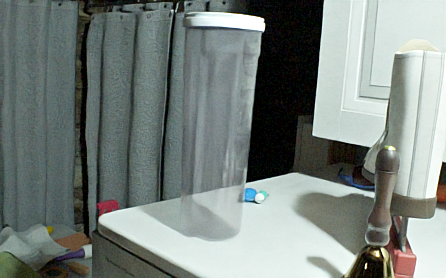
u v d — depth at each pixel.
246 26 0.561
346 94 0.855
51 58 2.293
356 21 0.831
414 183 0.504
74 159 2.442
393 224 0.634
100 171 2.298
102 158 2.275
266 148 3.836
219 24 0.553
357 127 0.841
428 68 0.484
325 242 0.638
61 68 2.302
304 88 3.654
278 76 3.785
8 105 2.099
